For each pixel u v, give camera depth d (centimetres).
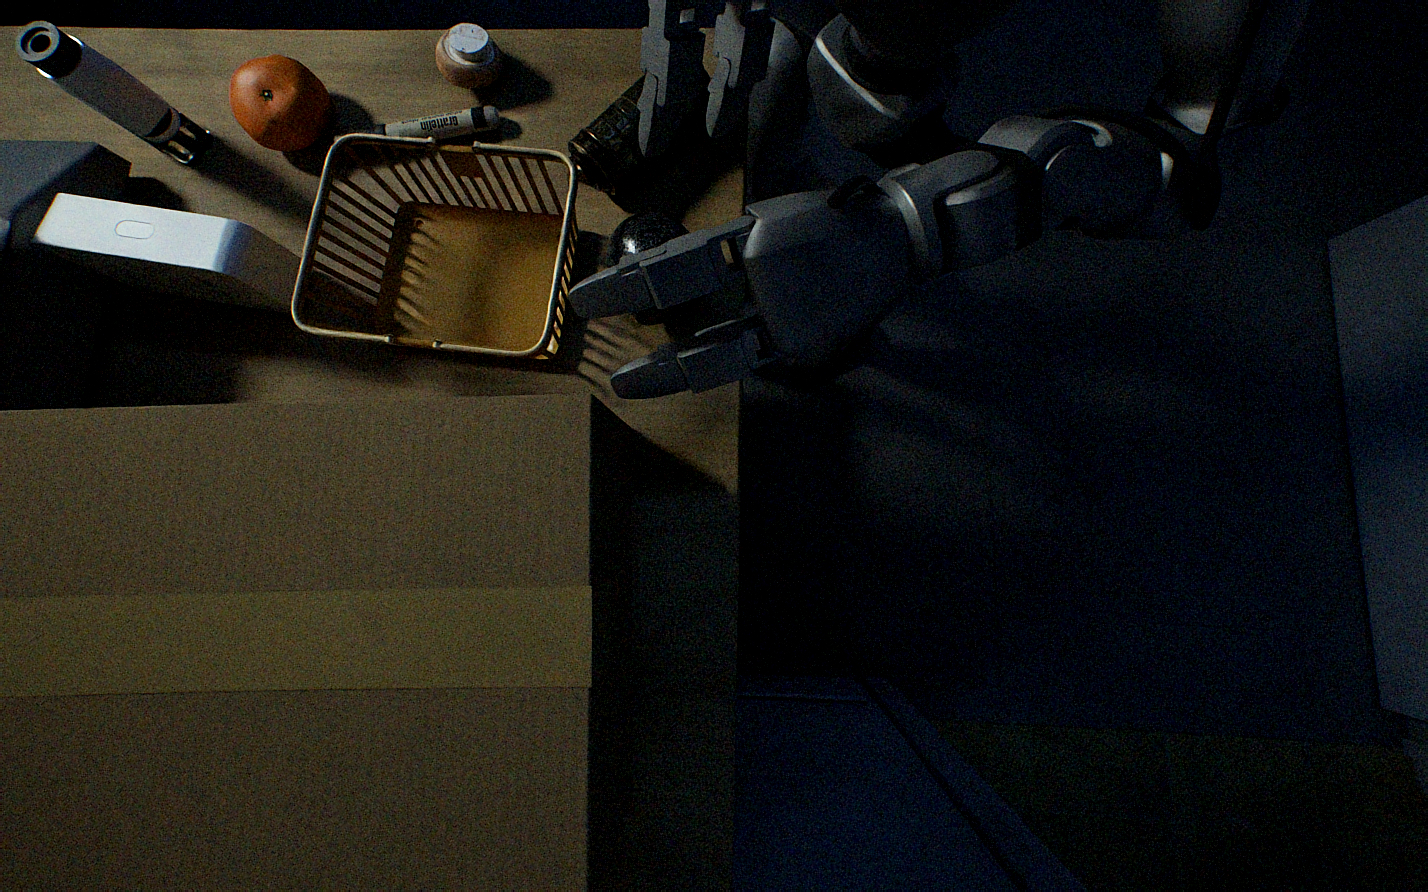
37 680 33.9
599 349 49.7
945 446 134.0
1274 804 119.9
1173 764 121.8
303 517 34.8
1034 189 33.8
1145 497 130.4
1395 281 122.7
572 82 53.8
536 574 33.7
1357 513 127.2
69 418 36.4
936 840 65.1
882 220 33.6
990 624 127.5
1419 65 143.9
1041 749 123.2
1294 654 124.2
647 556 46.8
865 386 137.0
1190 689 123.9
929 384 136.4
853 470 134.0
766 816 69.0
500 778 32.0
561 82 53.9
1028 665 125.9
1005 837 63.2
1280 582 126.5
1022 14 150.6
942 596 128.9
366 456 35.2
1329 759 120.9
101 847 32.3
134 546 34.9
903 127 66.1
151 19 161.1
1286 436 131.3
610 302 35.0
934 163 34.9
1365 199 139.1
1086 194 35.4
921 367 137.1
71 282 48.1
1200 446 131.7
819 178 43.2
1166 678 124.4
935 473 133.1
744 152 52.1
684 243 34.0
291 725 32.9
